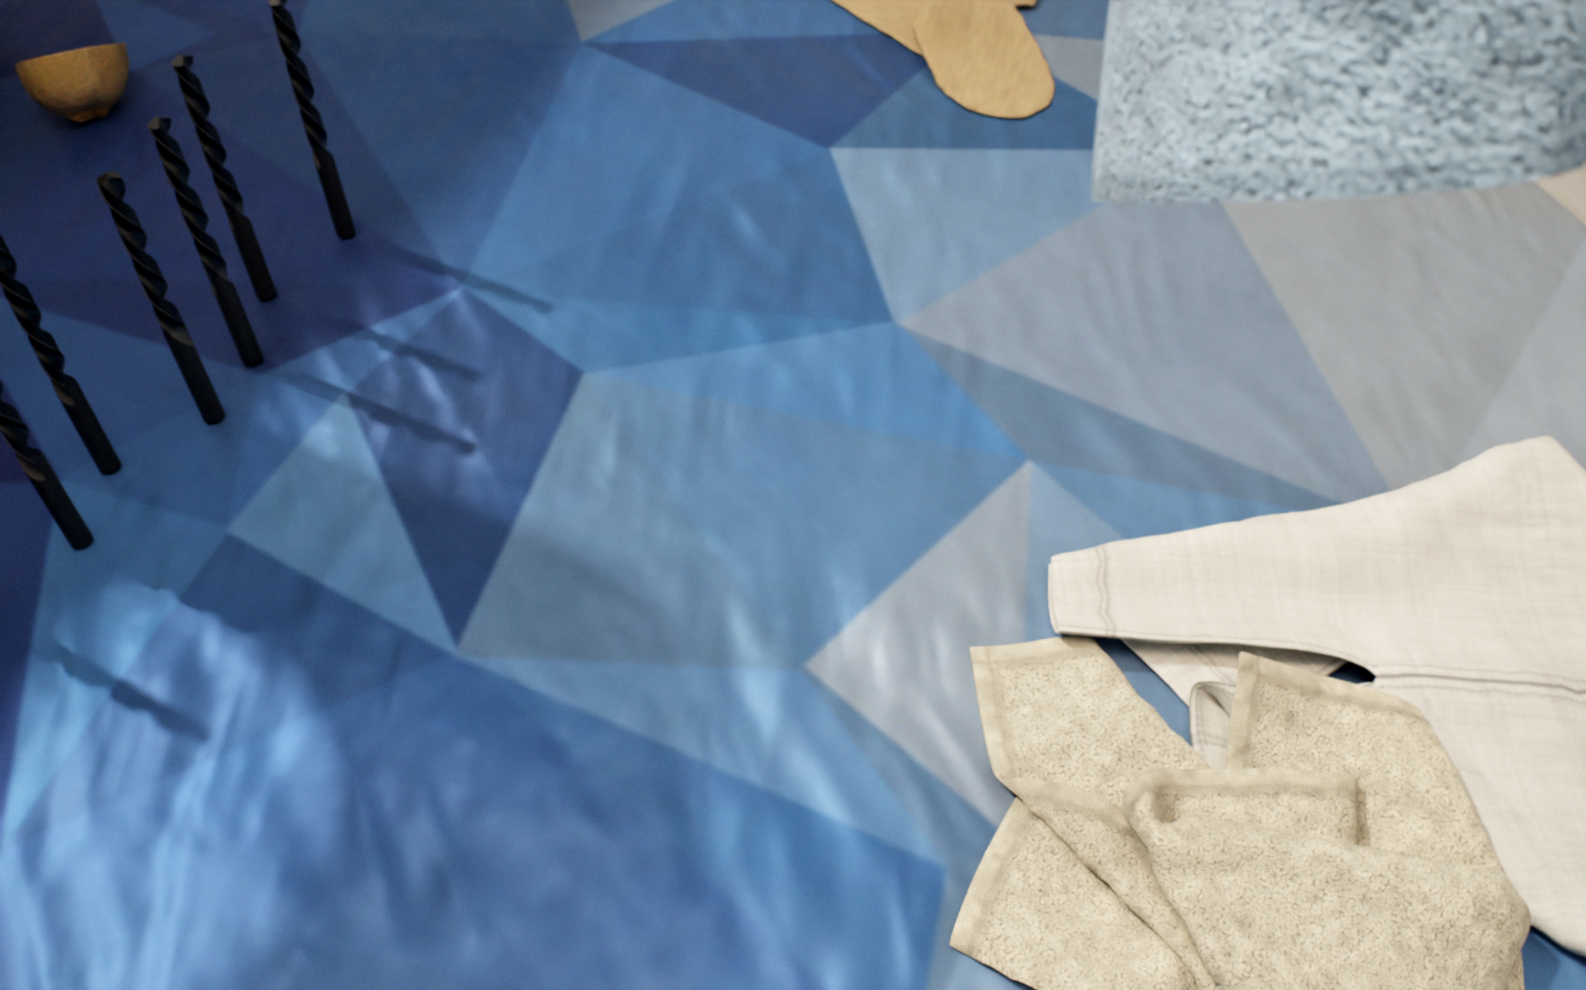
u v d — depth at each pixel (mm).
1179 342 583
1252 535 488
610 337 573
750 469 523
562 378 555
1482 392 568
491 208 630
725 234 624
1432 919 373
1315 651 456
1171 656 466
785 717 448
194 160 649
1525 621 482
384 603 474
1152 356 576
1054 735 441
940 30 736
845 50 736
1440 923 372
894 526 506
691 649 465
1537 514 496
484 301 585
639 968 389
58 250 600
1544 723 447
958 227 633
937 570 492
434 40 729
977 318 589
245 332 538
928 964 393
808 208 639
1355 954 368
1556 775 436
